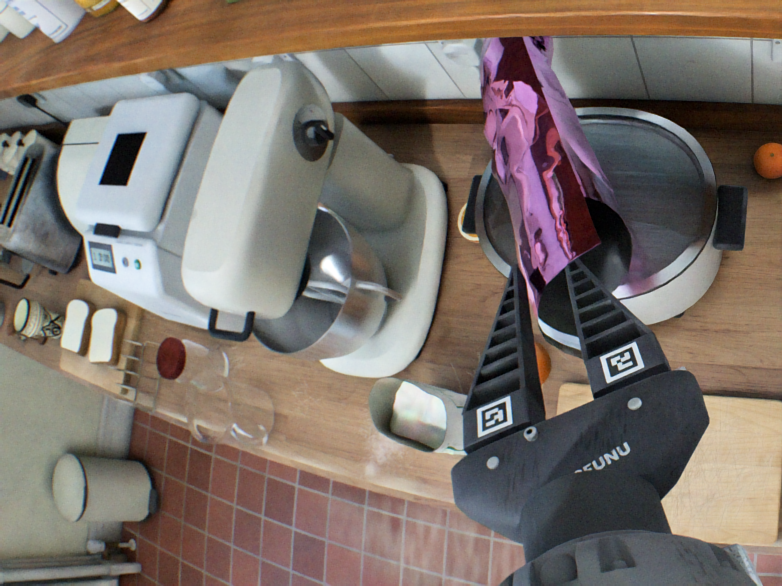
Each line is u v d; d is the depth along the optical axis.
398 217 0.820
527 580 0.145
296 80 0.575
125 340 0.722
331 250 0.768
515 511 0.205
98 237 0.599
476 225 0.668
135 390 0.710
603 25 0.364
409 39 0.376
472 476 0.223
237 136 0.537
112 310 0.773
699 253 0.654
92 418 1.394
